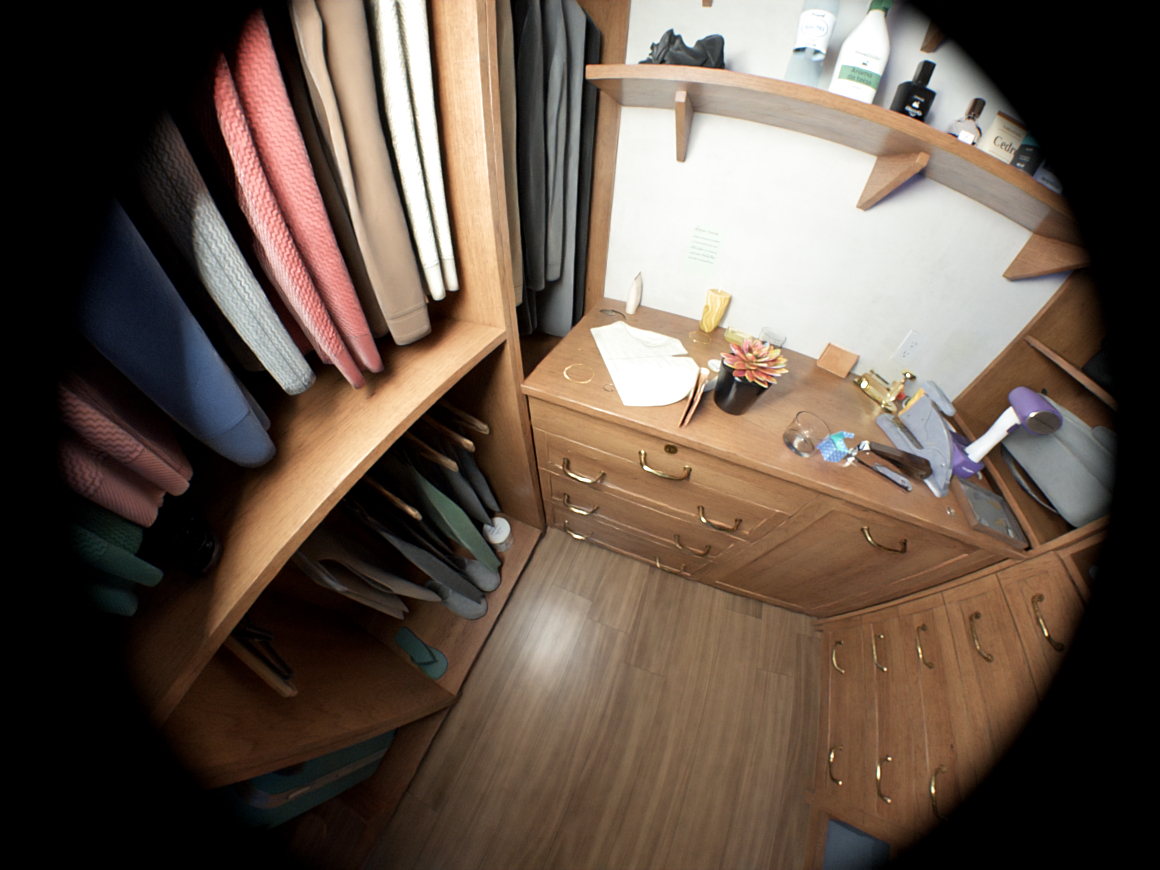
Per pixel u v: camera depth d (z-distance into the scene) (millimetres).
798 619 1012
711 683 866
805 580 784
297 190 162
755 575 878
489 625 914
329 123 158
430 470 754
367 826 375
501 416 683
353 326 273
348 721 330
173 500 194
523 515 1140
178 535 172
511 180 404
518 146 395
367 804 440
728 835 508
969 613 414
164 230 126
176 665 112
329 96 141
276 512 225
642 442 614
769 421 576
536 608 1051
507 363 544
